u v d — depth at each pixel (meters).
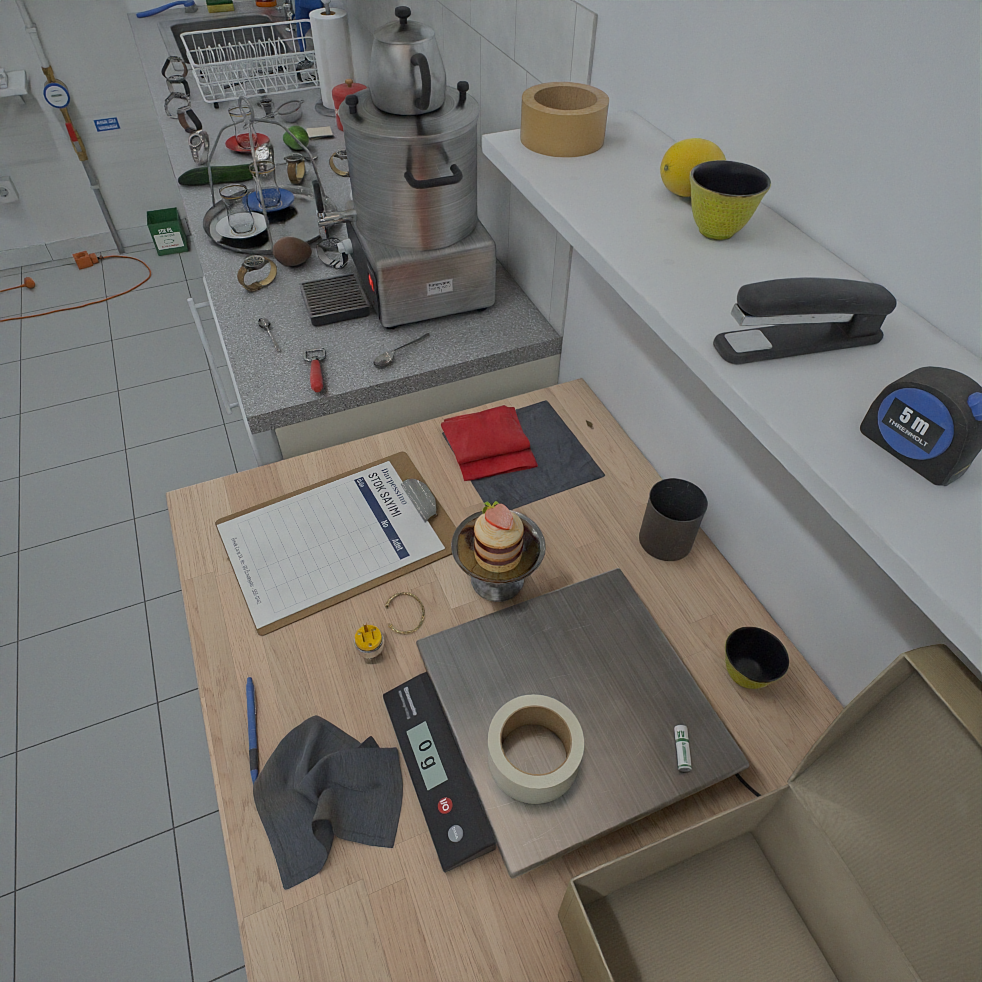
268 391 1.255
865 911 0.640
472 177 1.259
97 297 3.030
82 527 2.208
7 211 3.023
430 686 0.887
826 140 0.693
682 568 1.049
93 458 2.404
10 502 2.273
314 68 2.214
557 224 0.781
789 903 0.757
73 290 3.063
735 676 0.898
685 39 0.832
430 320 1.400
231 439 2.471
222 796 0.828
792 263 0.706
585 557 1.060
